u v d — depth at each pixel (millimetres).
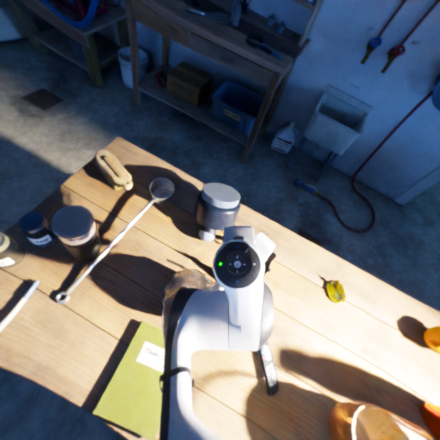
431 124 1939
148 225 900
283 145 2433
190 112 2225
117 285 783
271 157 2448
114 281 787
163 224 914
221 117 2192
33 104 2177
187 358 390
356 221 2270
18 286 727
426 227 2414
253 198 2163
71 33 2121
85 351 683
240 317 401
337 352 817
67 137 2082
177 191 995
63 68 2467
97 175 957
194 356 731
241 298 394
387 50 1756
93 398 642
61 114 2187
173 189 961
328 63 1937
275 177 2332
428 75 1772
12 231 797
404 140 2084
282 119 2433
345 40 1802
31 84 2279
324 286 923
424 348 886
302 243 994
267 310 420
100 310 740
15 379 1313
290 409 714
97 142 2118
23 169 1863
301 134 2456
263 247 597
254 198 2165
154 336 721
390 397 788
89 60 2250
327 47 1870
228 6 1859
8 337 672
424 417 779
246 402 701
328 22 1778
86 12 2124
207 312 416
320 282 928
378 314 912
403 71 1795
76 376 655
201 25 1651
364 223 2278
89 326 714
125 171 929
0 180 1788
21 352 661
